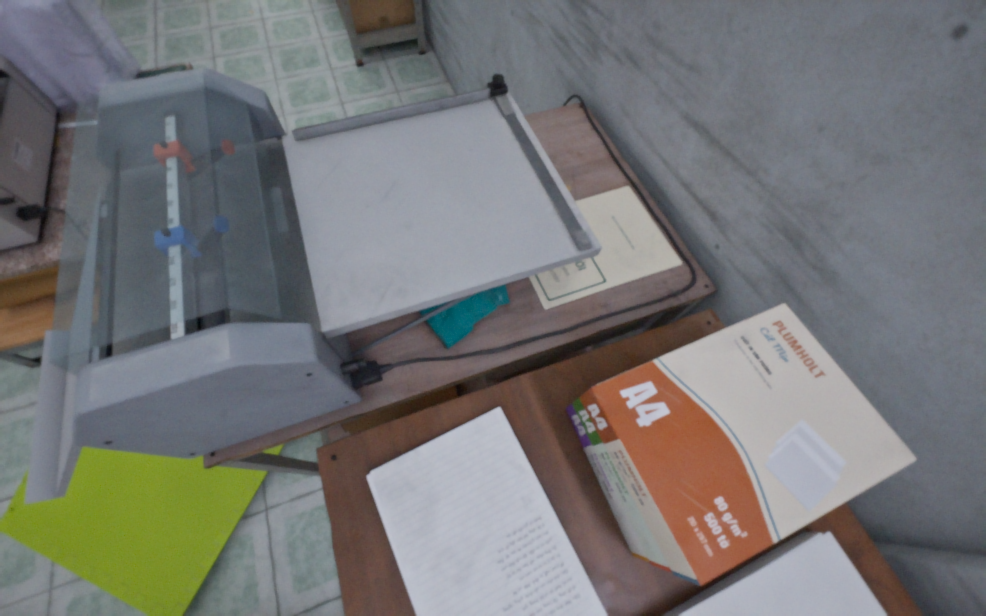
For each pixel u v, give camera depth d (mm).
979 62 363
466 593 483
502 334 671
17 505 1126
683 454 419
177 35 2197
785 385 455
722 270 721
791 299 610
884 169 453
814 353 473
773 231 604
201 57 2117
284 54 2146
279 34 2224
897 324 487
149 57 2106
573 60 964
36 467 692
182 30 2219
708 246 736
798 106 518
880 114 441
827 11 459
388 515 518
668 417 435
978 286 408
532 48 1137
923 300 455
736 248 678
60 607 1065
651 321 890
